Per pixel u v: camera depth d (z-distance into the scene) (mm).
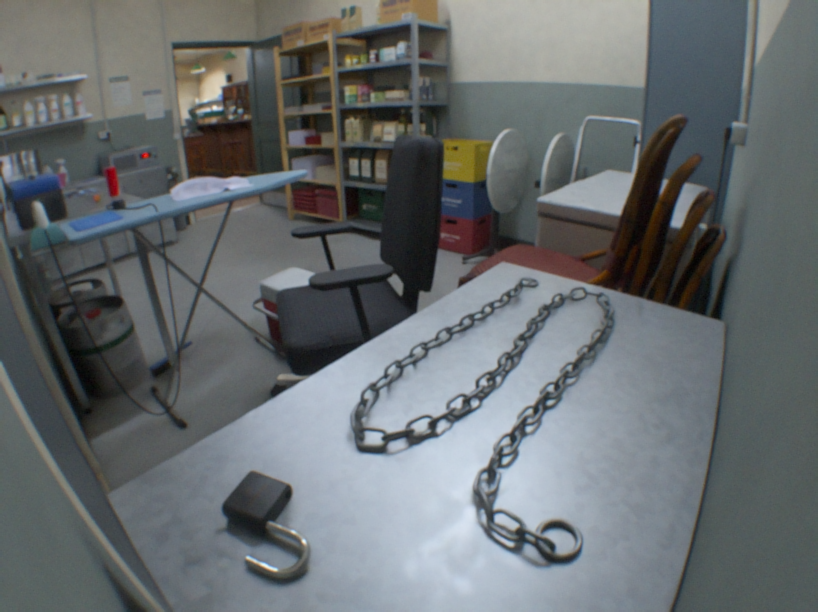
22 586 115
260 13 4366
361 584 271
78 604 168
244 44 4478
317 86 4200
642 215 932
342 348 1331
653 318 615
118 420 1625
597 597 248
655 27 1699
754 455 217
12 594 102
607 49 2374
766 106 565
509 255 1304
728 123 1654
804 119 273
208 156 7931
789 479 145
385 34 3372
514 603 252
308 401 467
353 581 273
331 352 1324
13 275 1020
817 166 221
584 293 688
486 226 3410
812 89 247
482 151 3071
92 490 934
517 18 2668
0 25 2455
